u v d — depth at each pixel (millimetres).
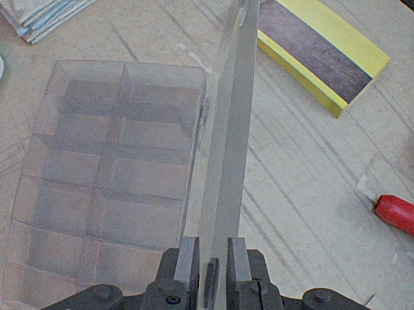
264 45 406
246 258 124
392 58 413
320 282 324
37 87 408
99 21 440
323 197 354
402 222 317
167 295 99
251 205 353
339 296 95
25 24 400
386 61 390
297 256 335
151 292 100
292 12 416
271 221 347
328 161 367
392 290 316
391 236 337
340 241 338
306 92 396
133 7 447
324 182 359
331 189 357
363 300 315
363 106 389
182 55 416
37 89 407
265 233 343
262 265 127
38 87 408
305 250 336
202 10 441
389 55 415
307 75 384
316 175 362
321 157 369
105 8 448
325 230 342
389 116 384
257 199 355
